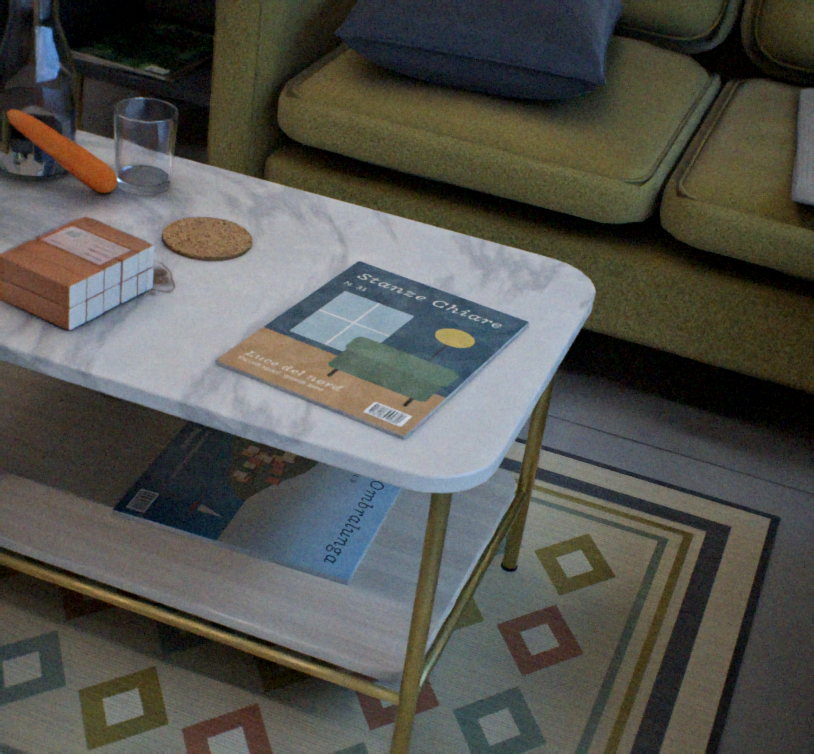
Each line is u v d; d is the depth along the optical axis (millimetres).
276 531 1691
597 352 2459
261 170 2288
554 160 2088
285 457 1817
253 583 1621
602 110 2192
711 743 1703
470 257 1735
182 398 1407
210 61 2882
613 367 2423
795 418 2356
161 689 1671
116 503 1712
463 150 2103
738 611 1915
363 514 1738
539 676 1765
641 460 2198
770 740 1726
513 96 2158
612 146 2092
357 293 1615
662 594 1926
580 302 1672
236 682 1695
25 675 1663
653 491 2125
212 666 1712
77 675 1673
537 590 1902
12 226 1662
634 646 1832
